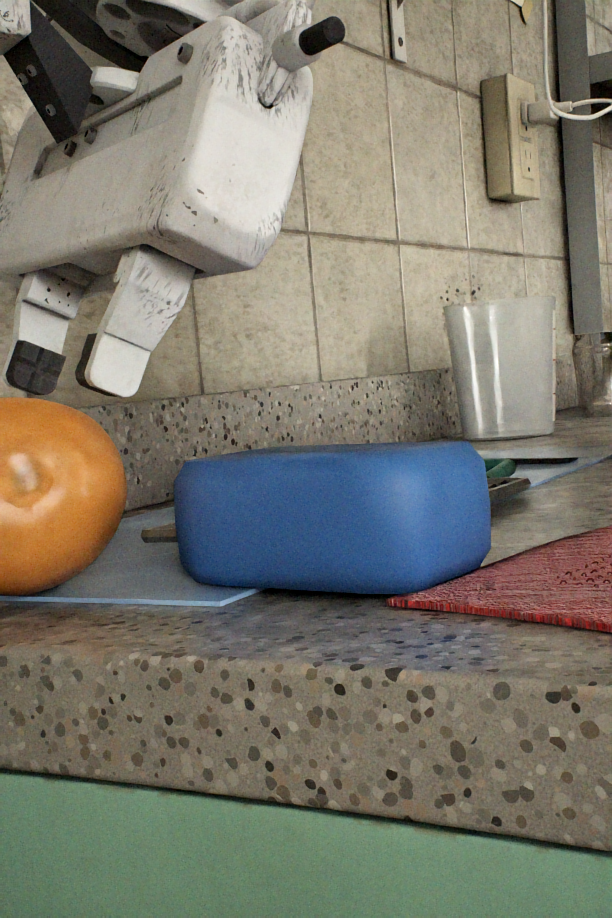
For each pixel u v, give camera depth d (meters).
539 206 1.292
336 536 0.342
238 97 0.353
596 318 1.347
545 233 1.306
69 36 0.488
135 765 0.306
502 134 1.148
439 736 0.260
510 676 0.253
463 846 0.260
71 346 0.636
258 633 0.314
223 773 0.291
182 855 0.301
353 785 0.273
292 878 0.285
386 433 0.915
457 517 0.347
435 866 0.264
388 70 0.983
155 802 0.304
